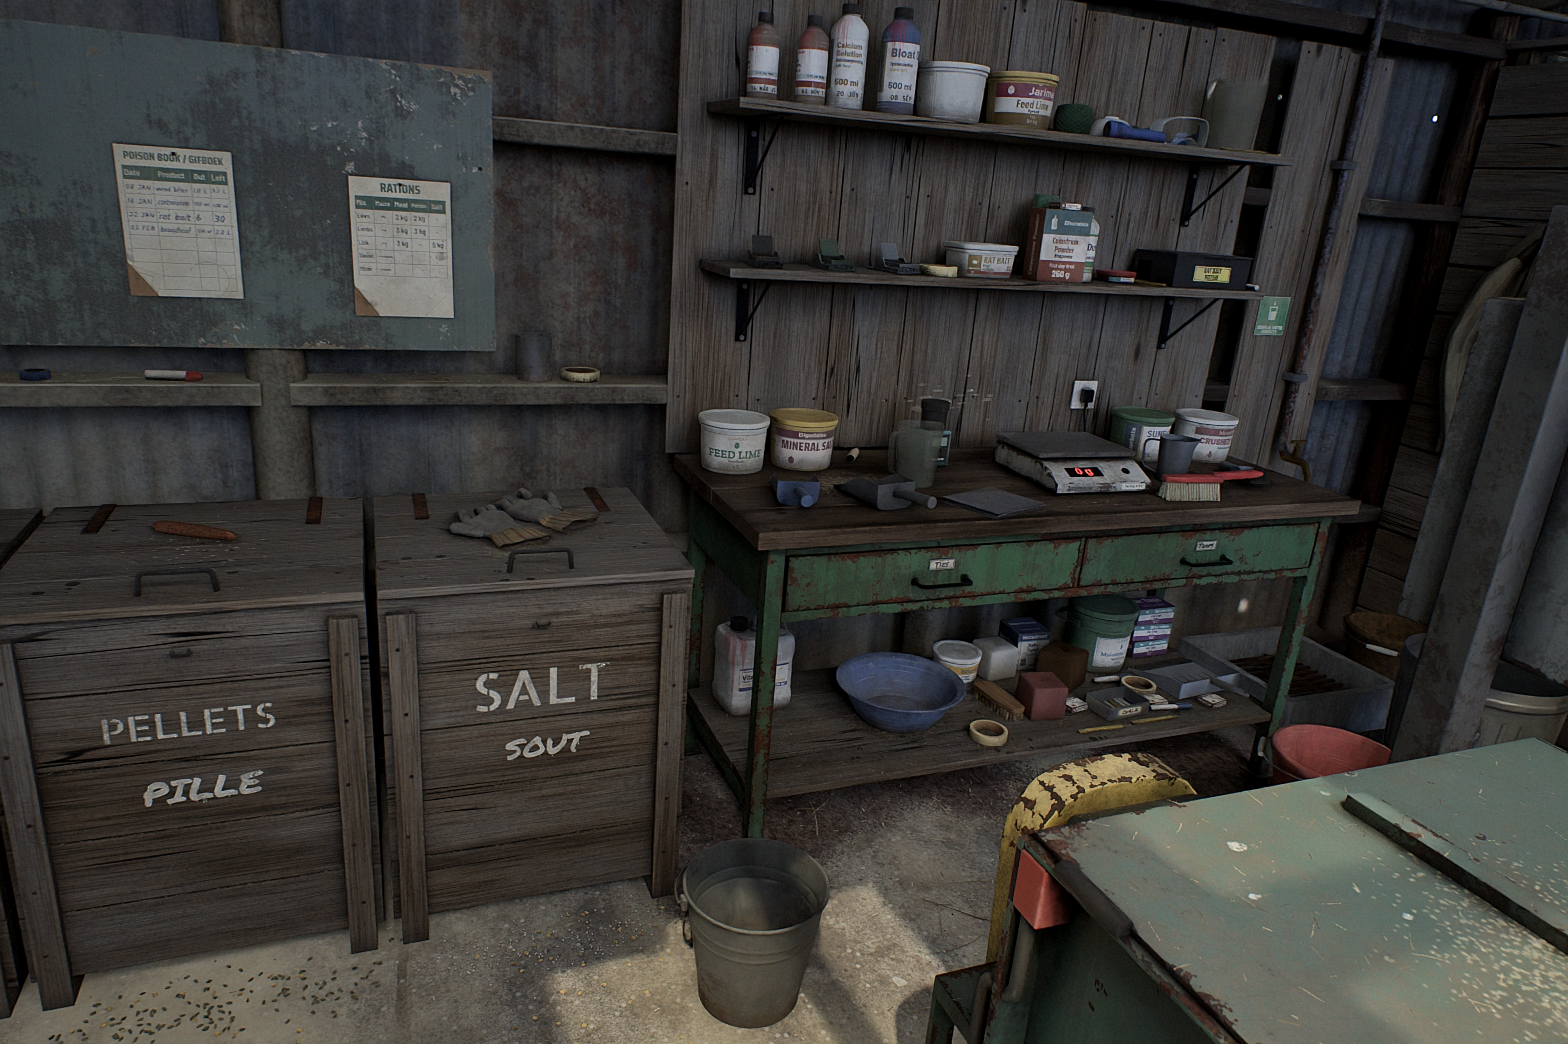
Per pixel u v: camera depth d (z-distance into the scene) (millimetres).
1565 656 1004
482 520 2164
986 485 2565
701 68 2382
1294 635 2827
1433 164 3480
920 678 2832
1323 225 3197
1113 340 3048
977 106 2454
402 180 2228
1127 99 2808
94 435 2317
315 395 2308
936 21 2554
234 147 2102
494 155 2422
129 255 2092
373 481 2554
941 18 2549
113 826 1816
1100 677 3016
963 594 2365
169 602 1722
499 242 2488
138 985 1933
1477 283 3240
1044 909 773
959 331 2850
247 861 1926
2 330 2059
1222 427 2936
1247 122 2973
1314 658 3552
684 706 2163
